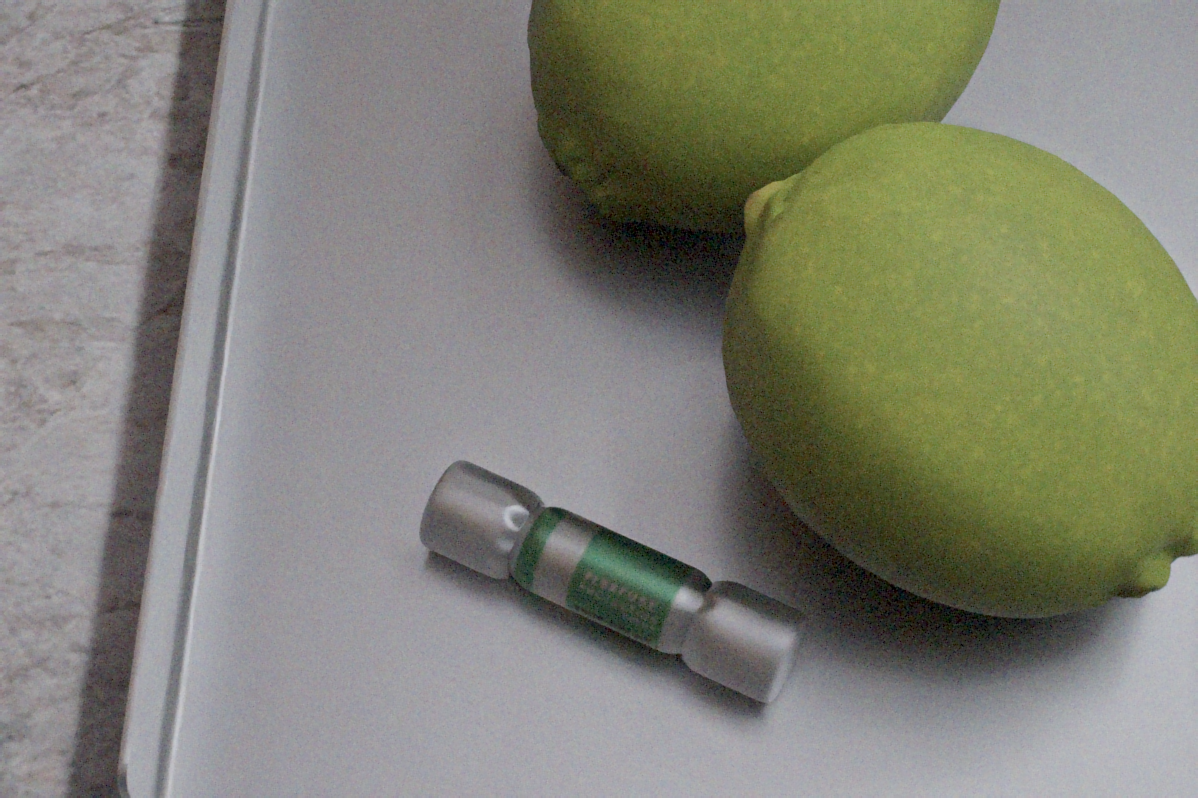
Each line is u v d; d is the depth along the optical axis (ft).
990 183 1.021
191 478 1.141
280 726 1.108
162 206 1.242
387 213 1.235
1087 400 0.996
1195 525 1.062
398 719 1.110
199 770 1.098
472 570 1.144
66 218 1.238
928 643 1.129
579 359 1.197
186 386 1.117
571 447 1.175
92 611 1.138
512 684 1.118
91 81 1.277
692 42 1.095
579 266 1.222
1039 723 1.111
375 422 1.180
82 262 1.226
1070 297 1.001
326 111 1.264
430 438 1.176
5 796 1.096
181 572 1.126
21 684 1.121
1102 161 1.253
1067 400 0.994
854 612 1.136
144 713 1.052
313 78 1.273
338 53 1.281
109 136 1.261
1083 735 1.109
